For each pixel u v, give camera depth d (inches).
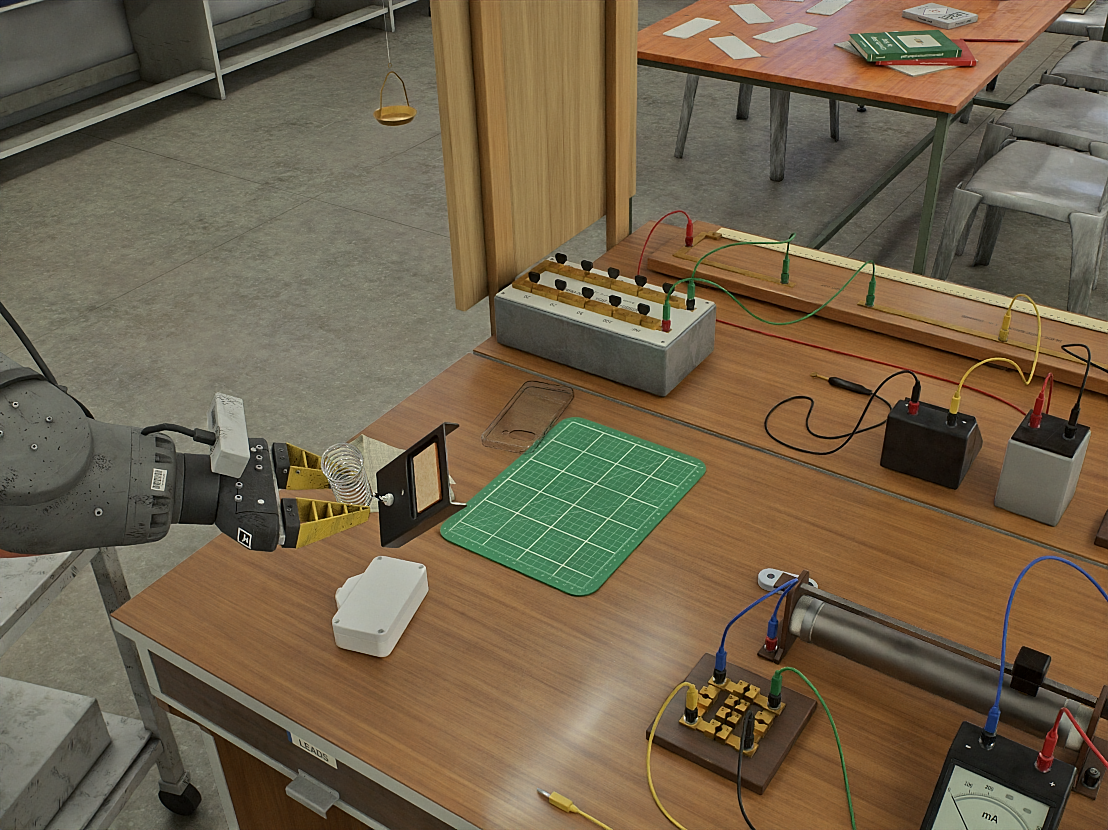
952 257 126.16
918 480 58.38
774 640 48.53
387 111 63.60
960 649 44.44
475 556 54.56
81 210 165.11
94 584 100.68
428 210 162.02
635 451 60.82
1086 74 149.65
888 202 160.19
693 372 67.15
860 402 64.19
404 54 219.82
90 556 66.37
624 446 61.21
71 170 177.33
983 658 44.03
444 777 44.24
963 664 44.85
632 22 75.68
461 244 67.30
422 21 237.33
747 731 43.52
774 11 131.62
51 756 69.56
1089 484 57.76
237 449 38.98
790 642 48.98
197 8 193.91
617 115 75.94
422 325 135.86
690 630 50.25
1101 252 136.43
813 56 118.23
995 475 58.55
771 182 166.76
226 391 125.33
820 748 44.90
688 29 126.47
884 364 67.25
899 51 114.49
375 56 219.29
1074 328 67.75
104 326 137.64
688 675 47.42
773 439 61.57
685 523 56.12
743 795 43.22
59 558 64.11
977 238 150.49
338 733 46.12
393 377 126.75
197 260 151.22
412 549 55.08
